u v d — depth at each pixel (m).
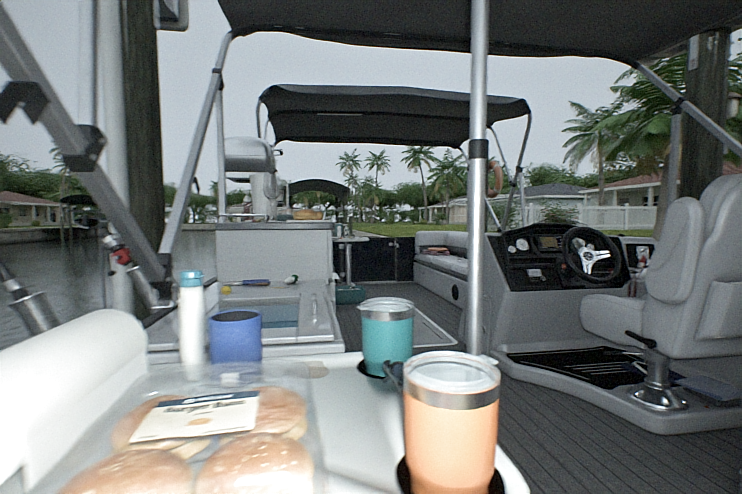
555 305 2.292
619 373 1.990
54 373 0.367
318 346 0.749
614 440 1.546
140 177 1.846
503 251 2.320
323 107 3.718
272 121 4.126
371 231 25.095
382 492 0.344
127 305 1.595
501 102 3.466
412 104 3.660
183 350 0.573
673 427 1.564
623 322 1.597
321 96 3.380
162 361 0.700
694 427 1.581
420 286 5.137
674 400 1.630
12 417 0.309
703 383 1.743
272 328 0.813
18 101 0.554
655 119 8.069
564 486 1.280
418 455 0.334
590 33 2.236
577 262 2.182
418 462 0.334
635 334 1.531
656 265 1.380
